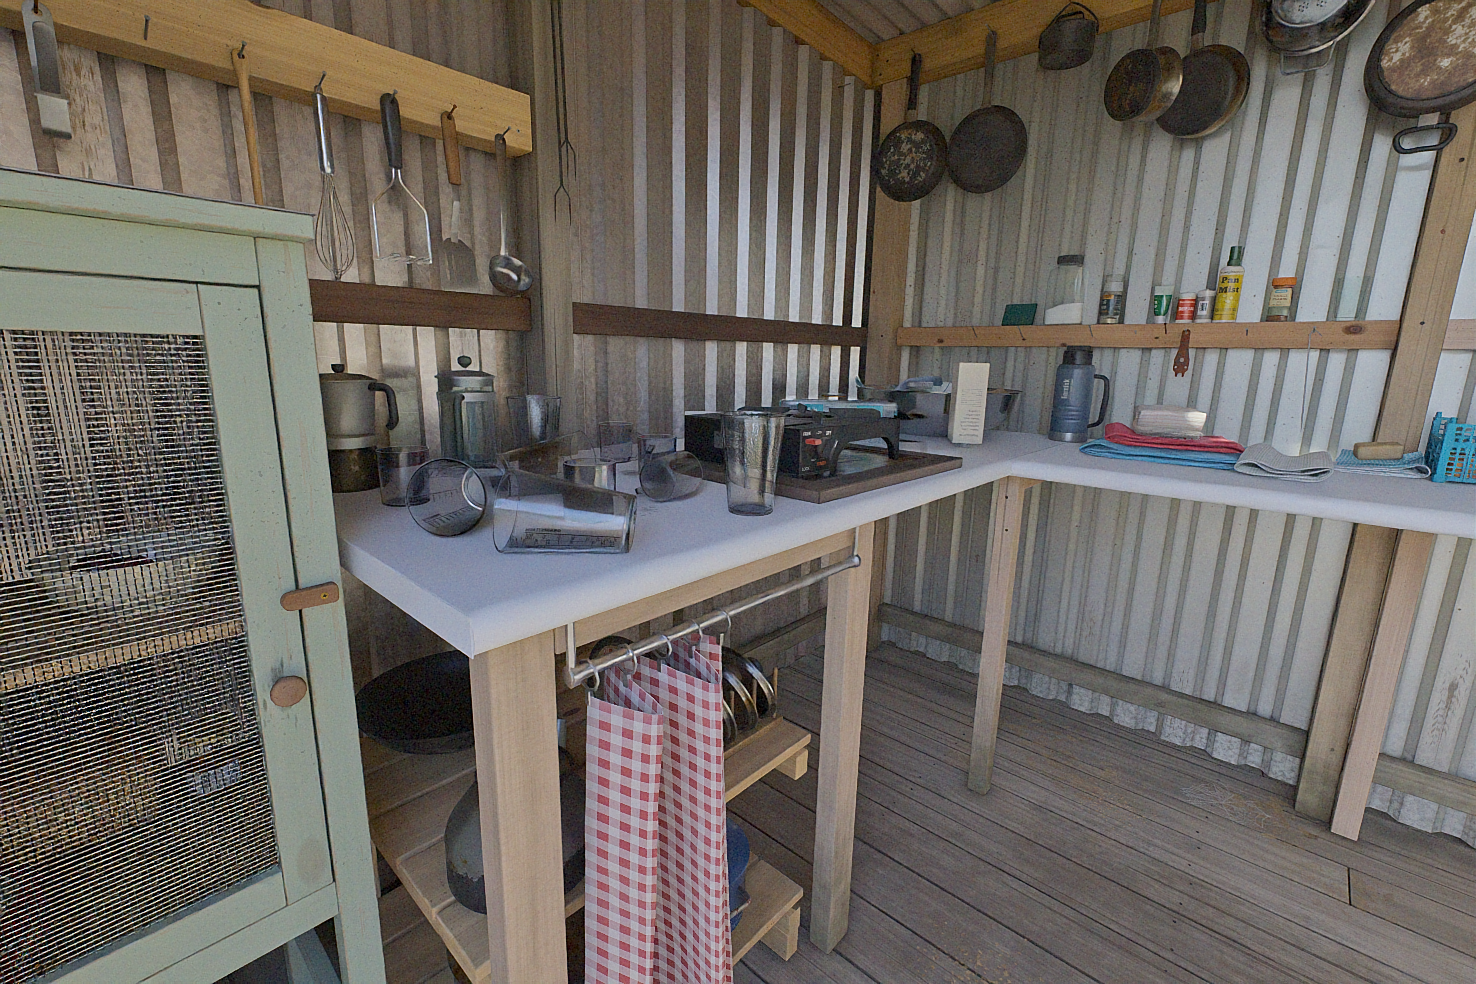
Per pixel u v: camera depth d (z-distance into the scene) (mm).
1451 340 1384
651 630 1778
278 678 668
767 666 2218
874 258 2221
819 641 2482
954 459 1292
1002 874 1416
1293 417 1609
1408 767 1526
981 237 2066
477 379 1103
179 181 934
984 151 1906
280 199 1026
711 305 1778
